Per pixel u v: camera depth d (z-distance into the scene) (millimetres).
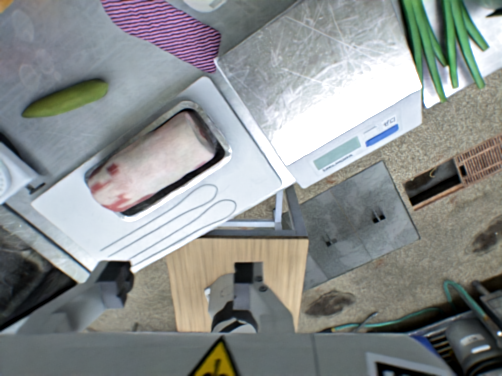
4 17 442
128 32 448
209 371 87
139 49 462
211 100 481
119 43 458
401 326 2002
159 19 440
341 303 1889
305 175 497
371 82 388
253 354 93
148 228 600
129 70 477
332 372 88
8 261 921
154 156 428
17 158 525
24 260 959
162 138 430
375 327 2005
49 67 474
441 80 488
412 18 429
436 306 1911
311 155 457
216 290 788
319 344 96
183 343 96
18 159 525
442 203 1541
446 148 1396
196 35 449
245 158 530
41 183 545
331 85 390
